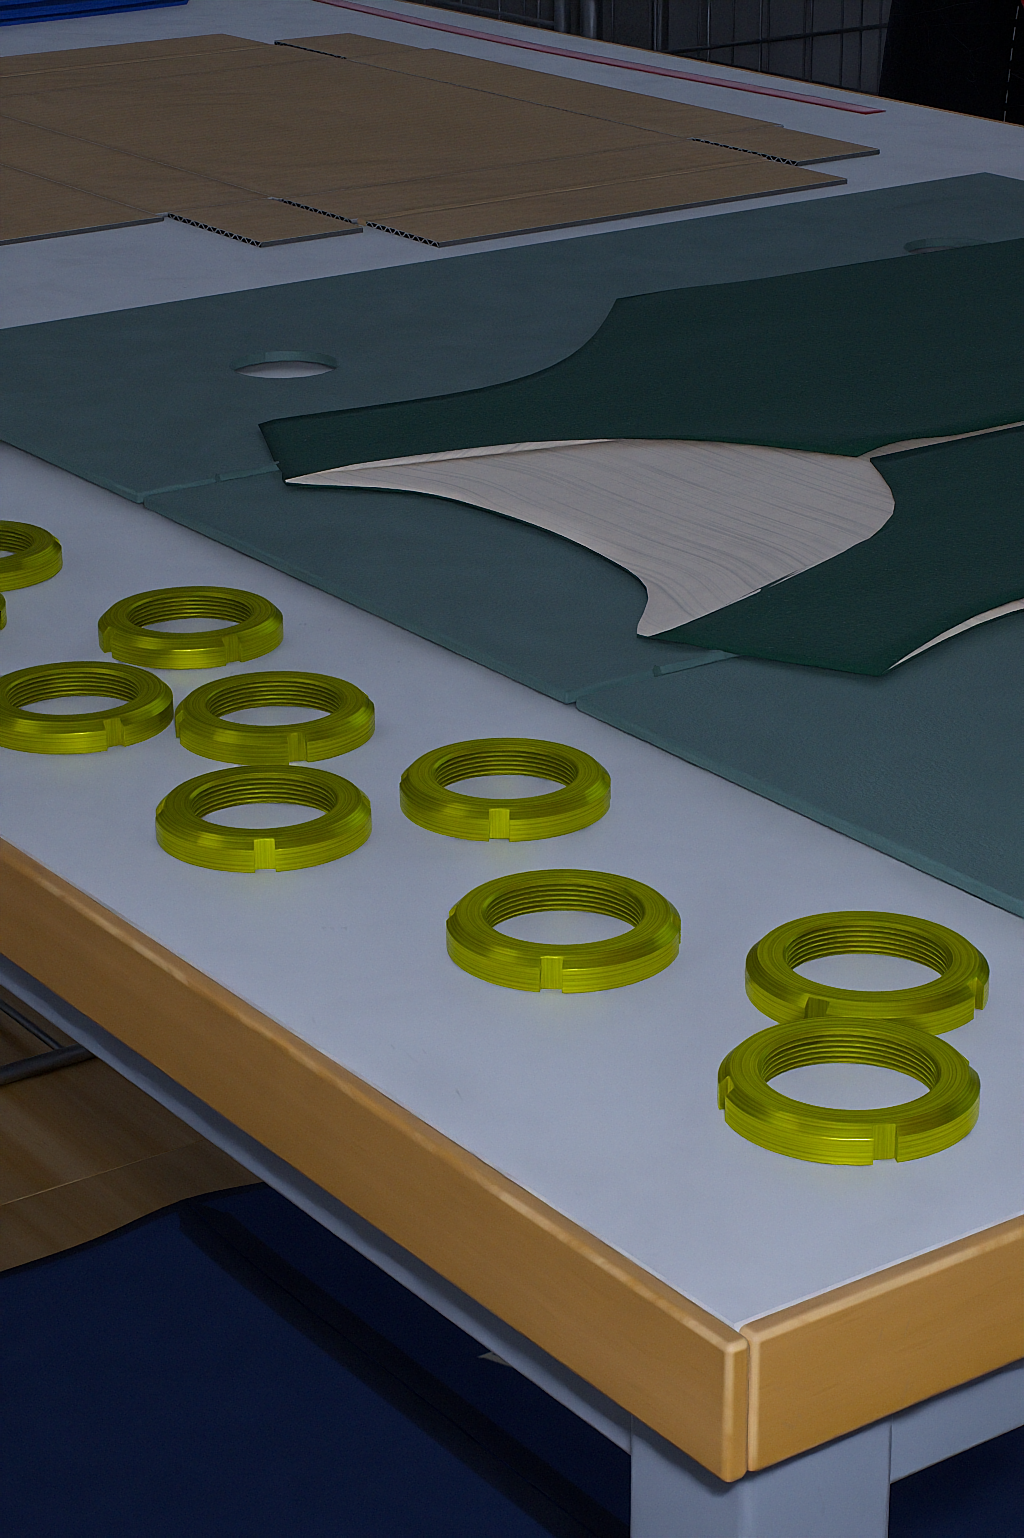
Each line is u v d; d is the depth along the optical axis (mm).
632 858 799
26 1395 1645
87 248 1462
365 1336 1695
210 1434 1610
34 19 2103
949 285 1330
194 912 771
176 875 792
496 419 1139
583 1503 1552
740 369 1201
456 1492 1562
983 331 1254
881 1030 689
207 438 1136
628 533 1021
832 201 1511
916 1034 687
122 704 905
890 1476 684
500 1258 647
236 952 749
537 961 726
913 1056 684
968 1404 693
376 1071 692
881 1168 650
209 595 970
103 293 1378
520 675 908
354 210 1521
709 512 1042
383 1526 1536
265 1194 1836
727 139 1682
